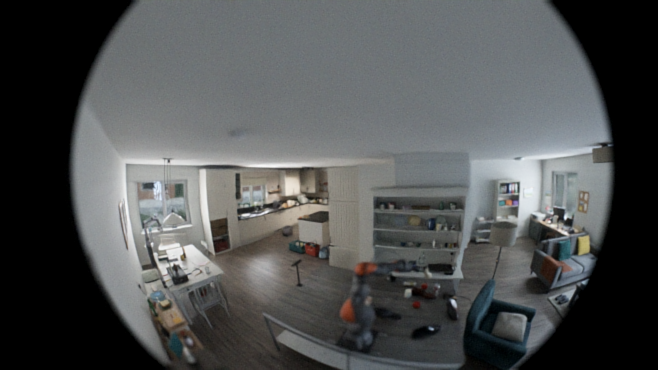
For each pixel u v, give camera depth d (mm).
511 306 972
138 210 2285
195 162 2856
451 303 1168
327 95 547
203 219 3774
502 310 1028
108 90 177
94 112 207
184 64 254
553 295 940
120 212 902
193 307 1467
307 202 7824
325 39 276
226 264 3263
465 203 1944
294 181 7254
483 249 3461
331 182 3089
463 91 452
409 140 1379
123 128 457
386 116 774
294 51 306
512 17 126
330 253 3010
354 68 386
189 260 1992
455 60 304
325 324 1191
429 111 675
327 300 1572
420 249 2181
